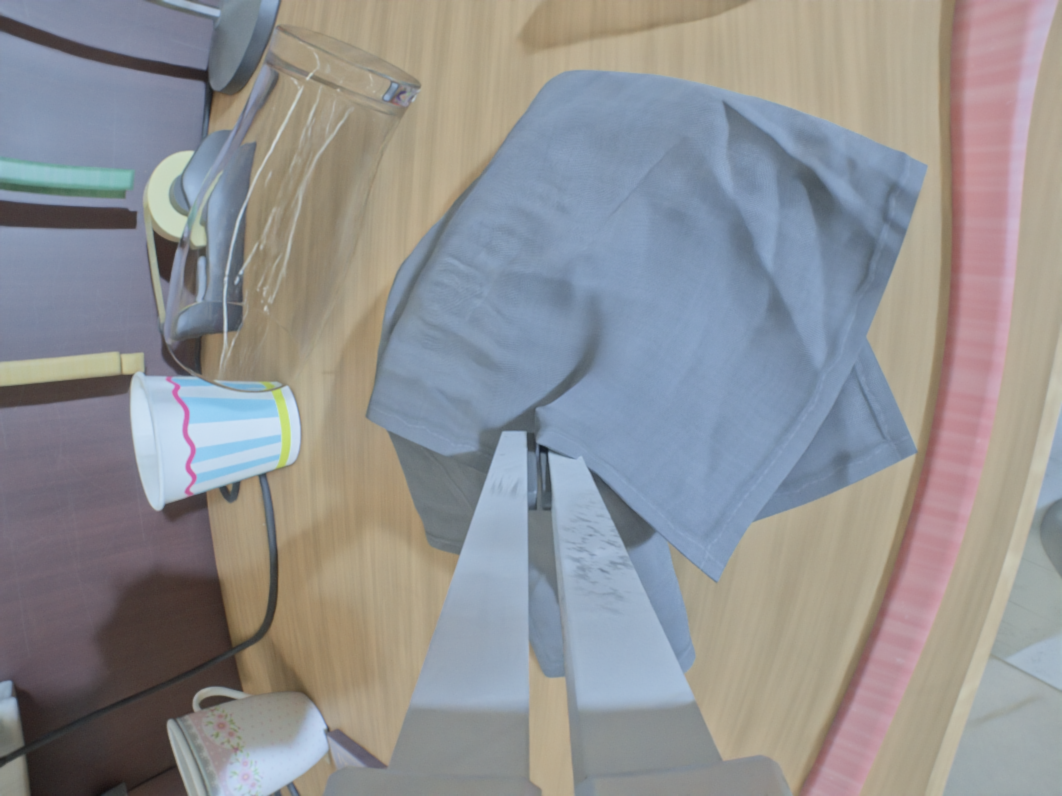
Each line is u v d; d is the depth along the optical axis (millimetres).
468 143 213
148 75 389
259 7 318
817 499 139
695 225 144
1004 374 103
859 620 131
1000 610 108
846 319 127
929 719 116
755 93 138
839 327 129
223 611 527
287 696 377
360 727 337
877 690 125
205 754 297
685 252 146
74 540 401
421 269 197
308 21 299
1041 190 94
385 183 251
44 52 332
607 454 127
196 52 416
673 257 147
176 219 346
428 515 238
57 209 358
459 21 210
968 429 110
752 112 128
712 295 144
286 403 323
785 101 132
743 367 141
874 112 117
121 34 365
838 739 133
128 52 372
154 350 448
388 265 254
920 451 119
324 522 323
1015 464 103
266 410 310
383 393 190
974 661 110
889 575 125
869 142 115
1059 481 627
